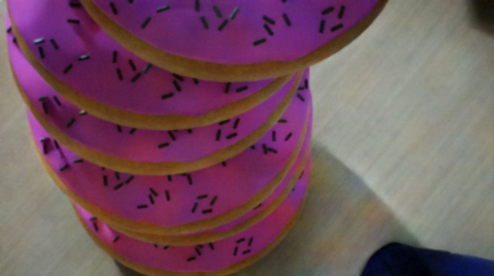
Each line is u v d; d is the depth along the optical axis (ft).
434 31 1.924
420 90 1.887
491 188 1.831
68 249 1.781
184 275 1.696
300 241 1.794
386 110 1.873
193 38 1.144
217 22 1.141
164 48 1.152
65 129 1.365
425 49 1.912
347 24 1.164
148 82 1.247
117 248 1.687
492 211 1.817
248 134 1.383
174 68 1.179
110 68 1.248
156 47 1.157
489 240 1.801
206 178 1.456
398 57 1.906
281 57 1.150
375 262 1.775
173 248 1.675
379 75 1.894
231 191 1.464
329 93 1.881
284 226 1.713
